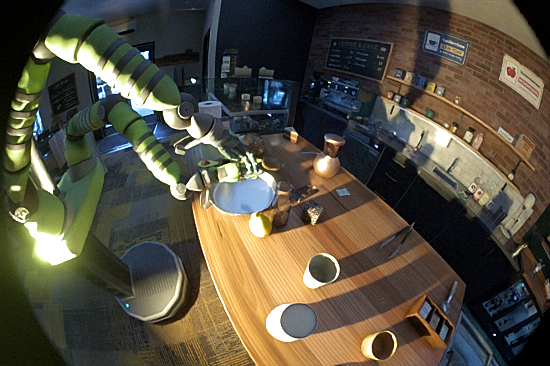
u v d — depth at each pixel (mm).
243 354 667
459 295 313
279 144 1004
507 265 430
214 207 543
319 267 408
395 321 293
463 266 918
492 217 835
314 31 2482
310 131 2607
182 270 914
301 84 3288
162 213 1423
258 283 371
